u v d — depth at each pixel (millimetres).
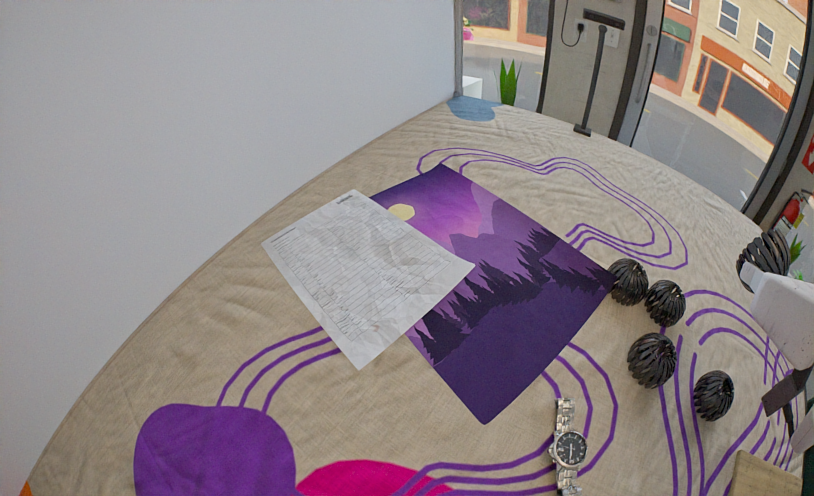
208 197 414
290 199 553
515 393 278
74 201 219
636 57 746
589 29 818
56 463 171
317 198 544
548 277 375
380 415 279
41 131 138
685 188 514
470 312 352
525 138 669
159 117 284
